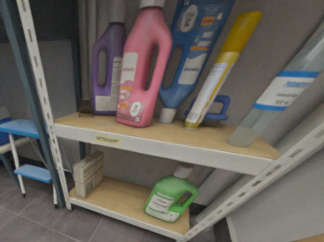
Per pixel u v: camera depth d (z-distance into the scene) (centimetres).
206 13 31.1
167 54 32.0
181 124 49.2
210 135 41.0
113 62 44.4
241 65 41.6
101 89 50.3
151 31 30.6
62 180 67.6
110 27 39.3
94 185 81.3
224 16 31.0
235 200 39.5
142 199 77.3
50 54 59.4
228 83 45.1
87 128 43.7
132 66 36.0
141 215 68.6
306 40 35.0
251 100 45.6
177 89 42.0
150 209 65.0
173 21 34.2
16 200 93.8
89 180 71.8
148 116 42.0
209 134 41.7
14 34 32.9
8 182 108.4
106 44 41.8
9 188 103.0
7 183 107.5
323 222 36.9
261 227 53.2
